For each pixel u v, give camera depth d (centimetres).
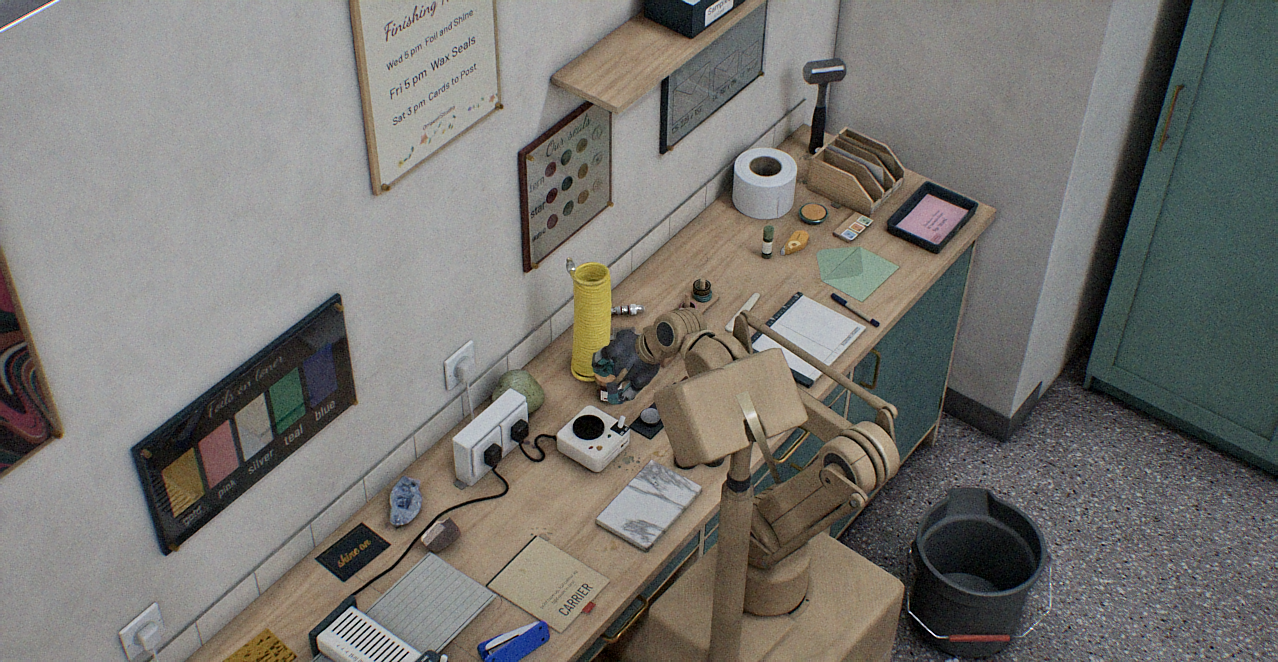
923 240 400.6
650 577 332.3
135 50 238.4
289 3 260.1
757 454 354.4
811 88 434.1
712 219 409.7
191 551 302.6
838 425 262.8
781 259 399.4
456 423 358.9
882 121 438.7
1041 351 466.9
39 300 244.7
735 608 275.7
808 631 297.5
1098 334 476.5
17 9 34.5
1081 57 388.9
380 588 327.9
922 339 423.3
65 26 226.3
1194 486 467.7
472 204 327.6
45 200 237.1
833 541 312.2
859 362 390.5
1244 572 446.1
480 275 341.7
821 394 367.7
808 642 295.8
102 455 271.2
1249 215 423.6
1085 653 426.8
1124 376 479.4
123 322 261.4
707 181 408.1
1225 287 440.8
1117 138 431.1
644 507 341.5
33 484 261.0
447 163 314.4
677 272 395.6
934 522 426.1
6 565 264.2
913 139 435.5
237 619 322.1
